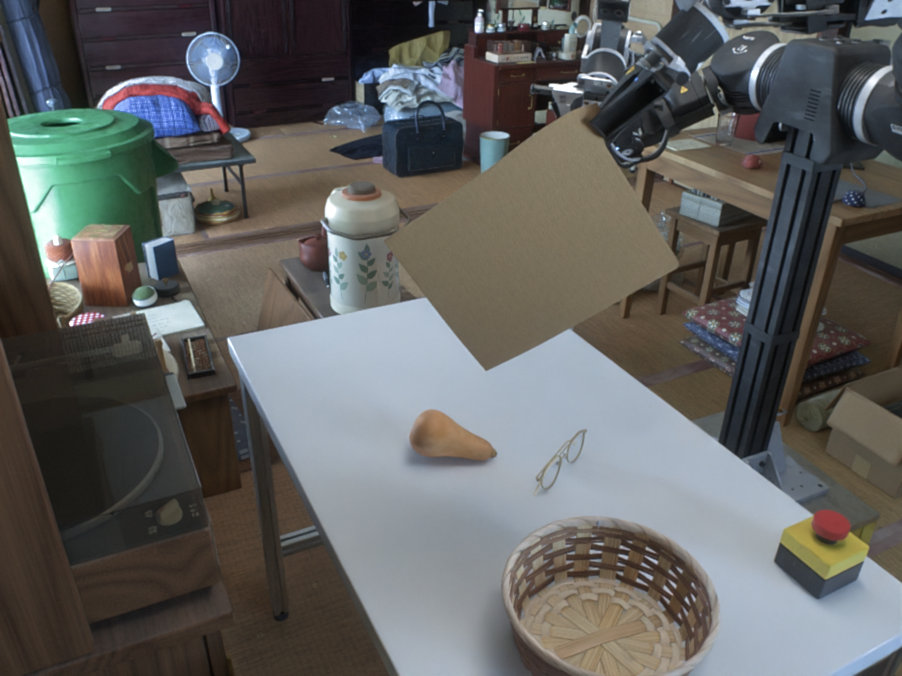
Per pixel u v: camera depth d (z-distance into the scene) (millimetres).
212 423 1947
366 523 965
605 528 870
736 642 812
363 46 5614
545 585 873
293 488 2083
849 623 835
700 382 2595
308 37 5409
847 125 1012
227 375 1925
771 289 1204
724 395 2526
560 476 1053
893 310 3101
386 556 916
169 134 3497
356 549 926
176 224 3637
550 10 5263
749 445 1329
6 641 733
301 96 5573
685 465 1078
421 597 862
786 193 1141
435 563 908
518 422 1163
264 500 1522
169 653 833
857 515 1326
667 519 980
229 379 1909
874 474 2121
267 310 2331
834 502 1356
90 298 2233
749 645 809
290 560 1851
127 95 3531
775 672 779
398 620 833
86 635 773
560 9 4792
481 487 1030
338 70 5610
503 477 1049
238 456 2152
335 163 4758
